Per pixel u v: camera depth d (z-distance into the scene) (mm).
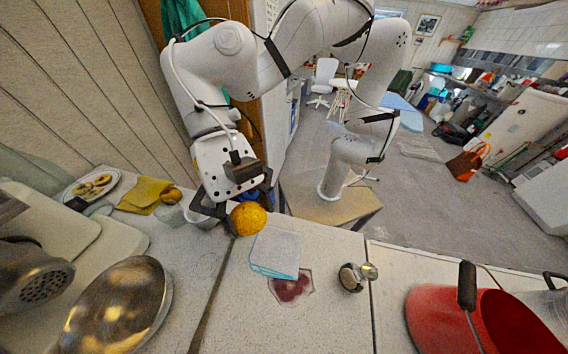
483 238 1269
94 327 226
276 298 307
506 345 196
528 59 1910
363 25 252
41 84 390
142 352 232
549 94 1353
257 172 187
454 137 2519
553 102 1341
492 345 151
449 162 2038
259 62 285
